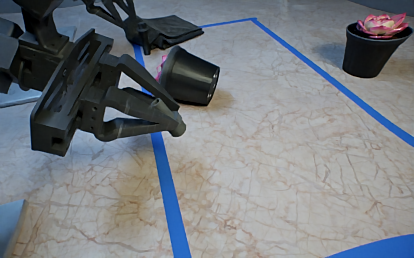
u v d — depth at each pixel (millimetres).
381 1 712
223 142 356
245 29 665
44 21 203
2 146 376
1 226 268
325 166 315
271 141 352
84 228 270
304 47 567
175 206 284
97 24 762
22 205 285
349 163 316
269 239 251
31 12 179
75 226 273
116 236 262
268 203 281
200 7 829
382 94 420
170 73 381
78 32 721
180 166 327
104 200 295
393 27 414
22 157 356
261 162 325
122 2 562
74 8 915
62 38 222
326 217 265
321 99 418
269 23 688
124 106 218
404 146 332
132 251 250
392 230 252
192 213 277
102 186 311
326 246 242
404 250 239
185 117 403
